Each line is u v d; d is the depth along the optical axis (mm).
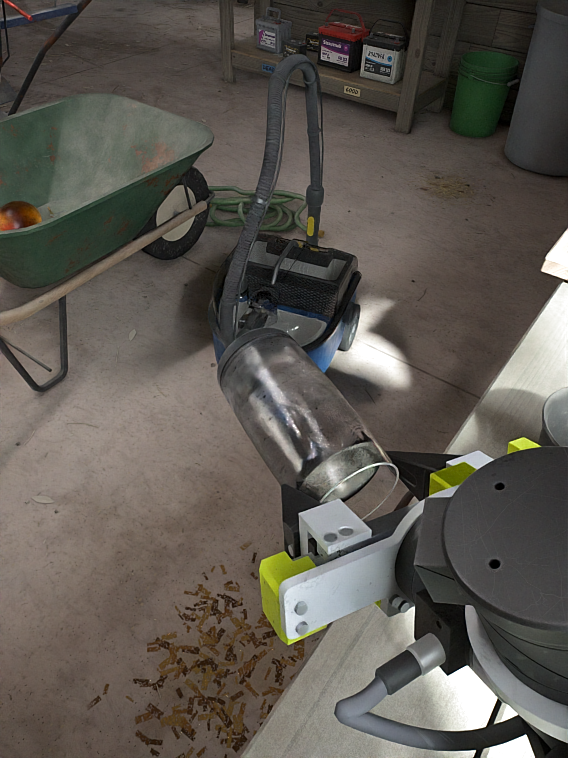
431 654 215
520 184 2893
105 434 1688
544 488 160
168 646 1267
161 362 1913
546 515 153
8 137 1898
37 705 1183
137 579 1374
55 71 3928
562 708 158
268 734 388
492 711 431
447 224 2600
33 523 1476
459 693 409
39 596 1341
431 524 172
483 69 3038
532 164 2958
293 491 319
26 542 1438
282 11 3900
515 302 2192
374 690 208
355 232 2535
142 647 1265
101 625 1297
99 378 1853
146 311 2105
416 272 2323
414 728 214
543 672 152
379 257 2396
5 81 2827
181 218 2146
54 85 3739
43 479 1572
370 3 3525
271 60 3588
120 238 1802
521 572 145
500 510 160
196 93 3710
